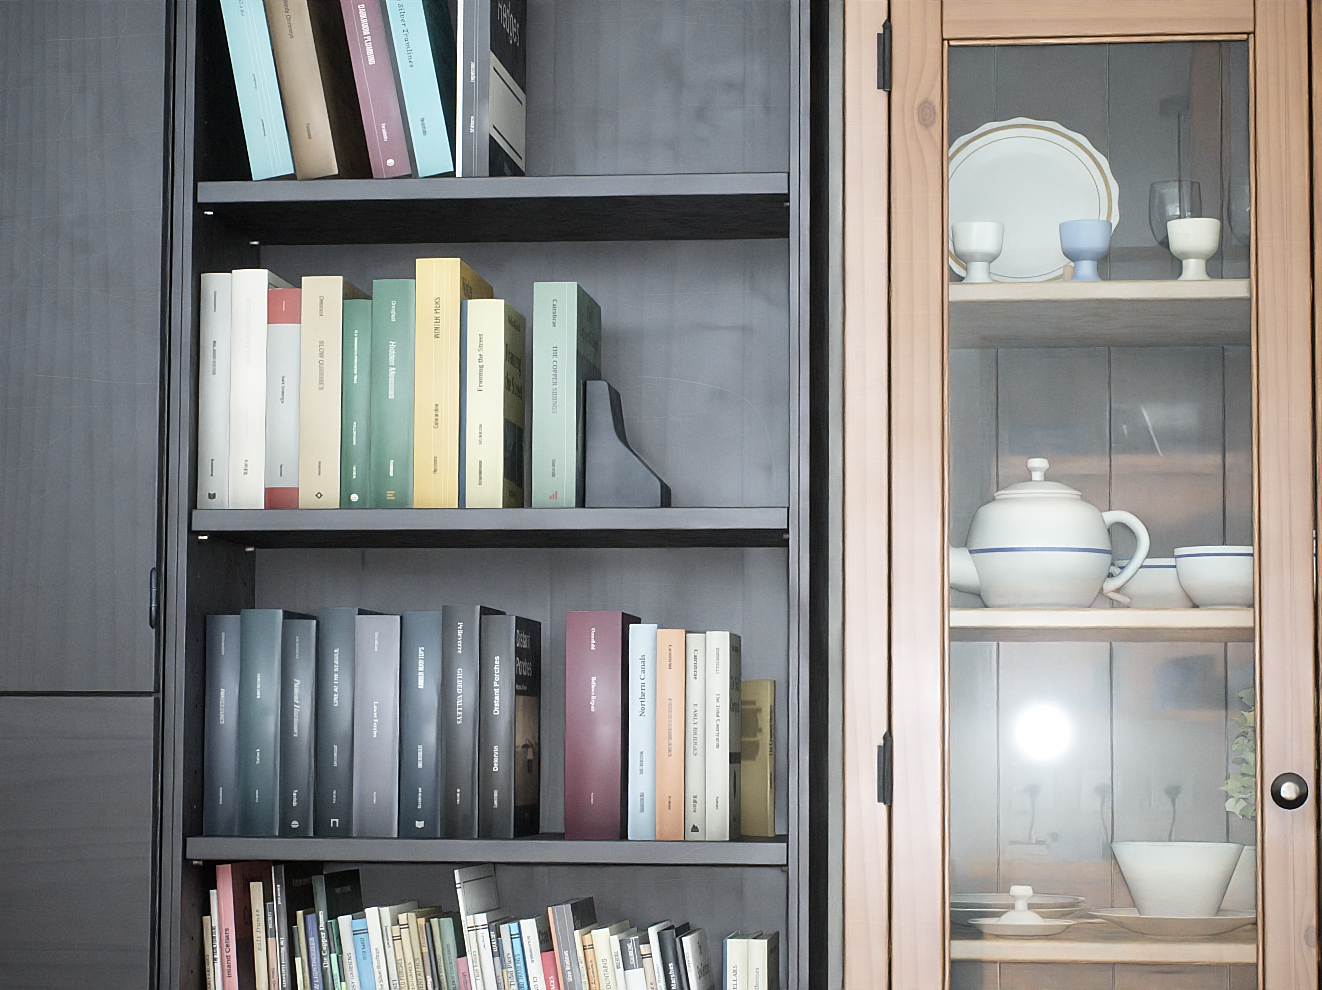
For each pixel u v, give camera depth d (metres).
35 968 2.993
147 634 3.006
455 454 3.029
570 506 3.014
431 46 3.068
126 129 3.048
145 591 3.009
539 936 3.004
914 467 2.853
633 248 3.277
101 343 3.034
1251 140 2.843
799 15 3.000
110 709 3.004
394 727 3.042
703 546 3.224
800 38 2.998
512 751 3.026
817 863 3.045
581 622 3.024
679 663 2.997
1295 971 2.778
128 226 3.040
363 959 3.034
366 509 3.020
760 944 2.944
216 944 3.074
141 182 3.042
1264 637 2.804
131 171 3.044
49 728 3.010
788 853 2.939
